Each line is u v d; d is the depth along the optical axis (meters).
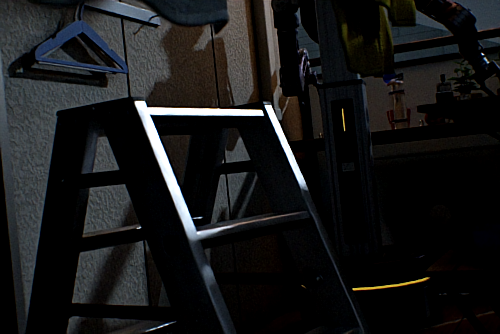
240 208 2.843
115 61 2.087
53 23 1.915
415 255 2.612
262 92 3.130
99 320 1.970
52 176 1.361
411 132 2.984
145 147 1.217
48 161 1.844
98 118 1.311
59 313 1.371
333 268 1.466
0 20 1.737
